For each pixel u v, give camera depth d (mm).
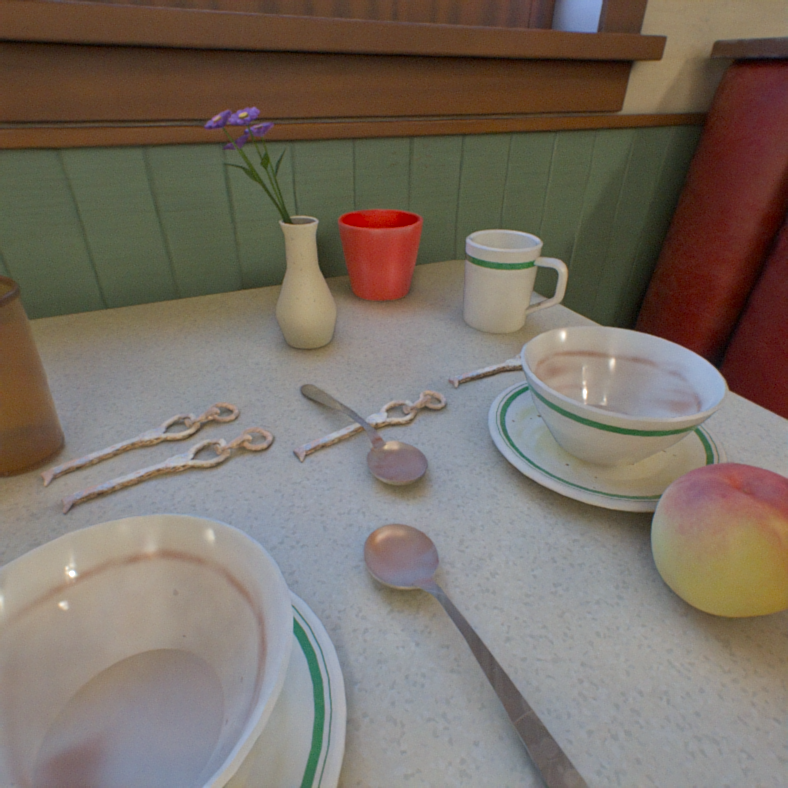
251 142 653
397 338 576
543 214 911
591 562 314
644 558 318
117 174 608
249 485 368
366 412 449
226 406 446
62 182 589
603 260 1033
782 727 237
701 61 900
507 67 741
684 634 275
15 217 586
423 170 771
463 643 269
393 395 474
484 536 331
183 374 501
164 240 665
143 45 532
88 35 504
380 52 625
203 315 622
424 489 367
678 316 964
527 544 326
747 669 260
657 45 788
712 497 265
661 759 225
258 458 394
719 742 231
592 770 221
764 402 851
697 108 948
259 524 337
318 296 522
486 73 731
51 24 489
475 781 217
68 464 377
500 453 403
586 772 220
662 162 973
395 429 428
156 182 629
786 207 830
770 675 257
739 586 250
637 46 774
